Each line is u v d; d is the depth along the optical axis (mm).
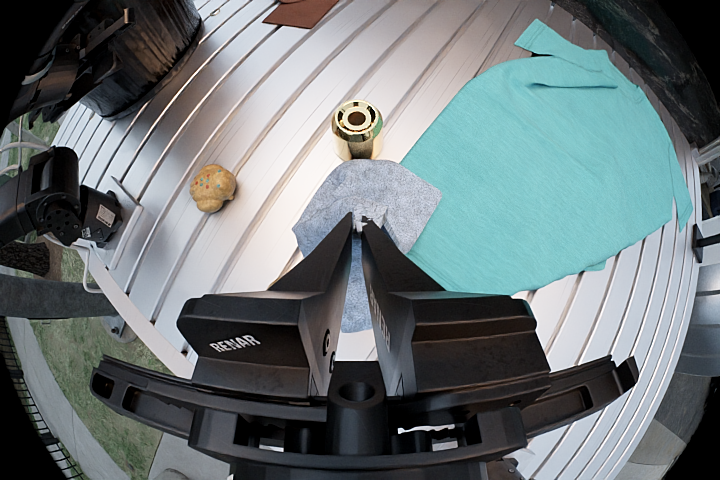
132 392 55
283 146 276
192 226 264
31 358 988
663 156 284
